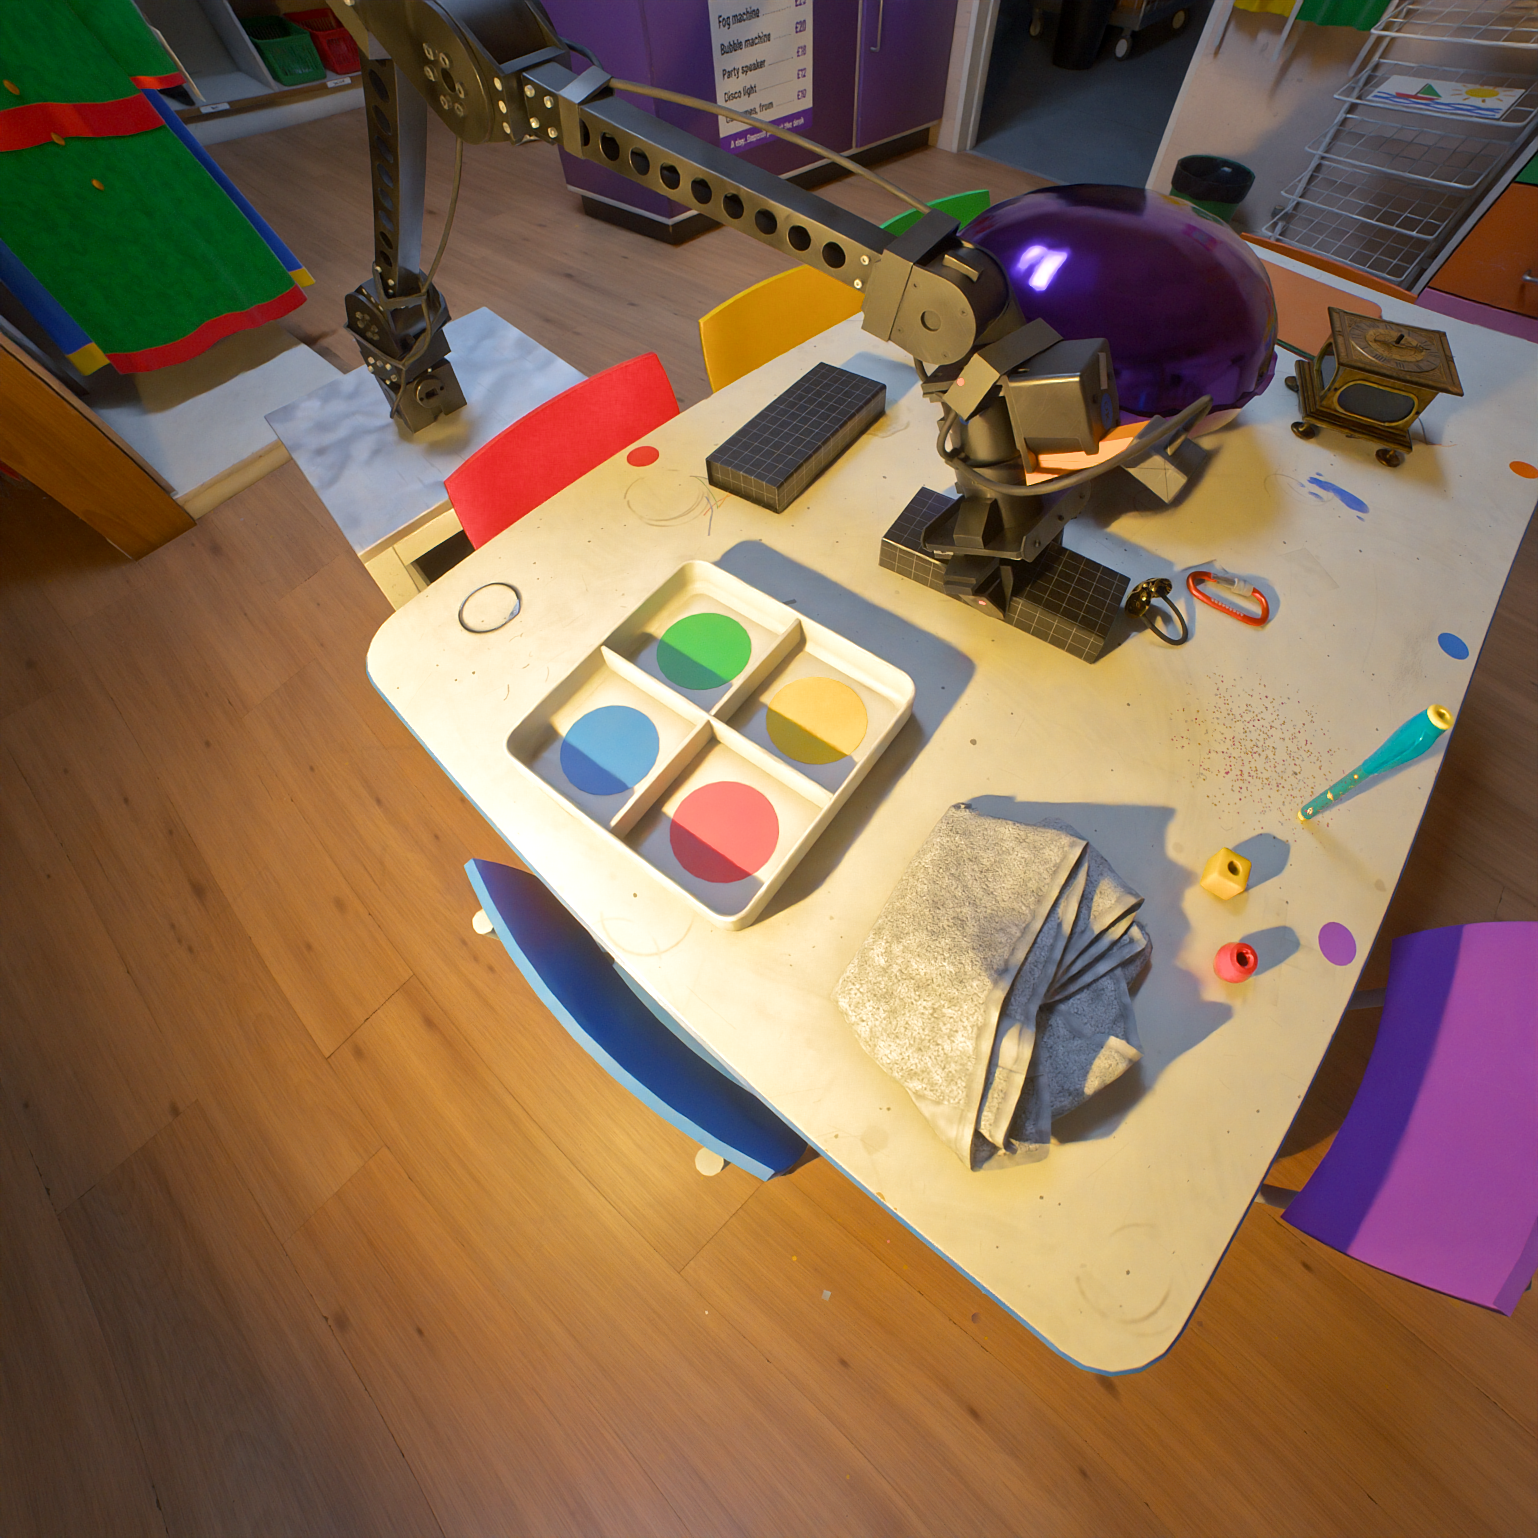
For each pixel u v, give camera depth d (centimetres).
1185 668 53.4
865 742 49.4
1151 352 49.2
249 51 253.8
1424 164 173.9
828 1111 38.7
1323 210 191.9
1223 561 59.2
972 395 41.9
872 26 197.8
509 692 51.7
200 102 252.2
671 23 157.3
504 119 41.7
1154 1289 33.7
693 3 158.2
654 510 60.6
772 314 85.6
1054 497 50.8
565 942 51.5
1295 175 190.9
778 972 42.5
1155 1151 37.2
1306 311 82.2
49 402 117.3
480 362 90.3
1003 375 40.3
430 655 53.3
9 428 115.9
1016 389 40.5
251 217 153.7
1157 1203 35.9
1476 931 49.8
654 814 46.8
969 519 48.6
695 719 49.0
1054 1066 36.7
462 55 39.1
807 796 47.0
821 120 209.1
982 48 227.1
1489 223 139.8
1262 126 188.7
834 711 50.5
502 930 44.0
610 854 45.9
